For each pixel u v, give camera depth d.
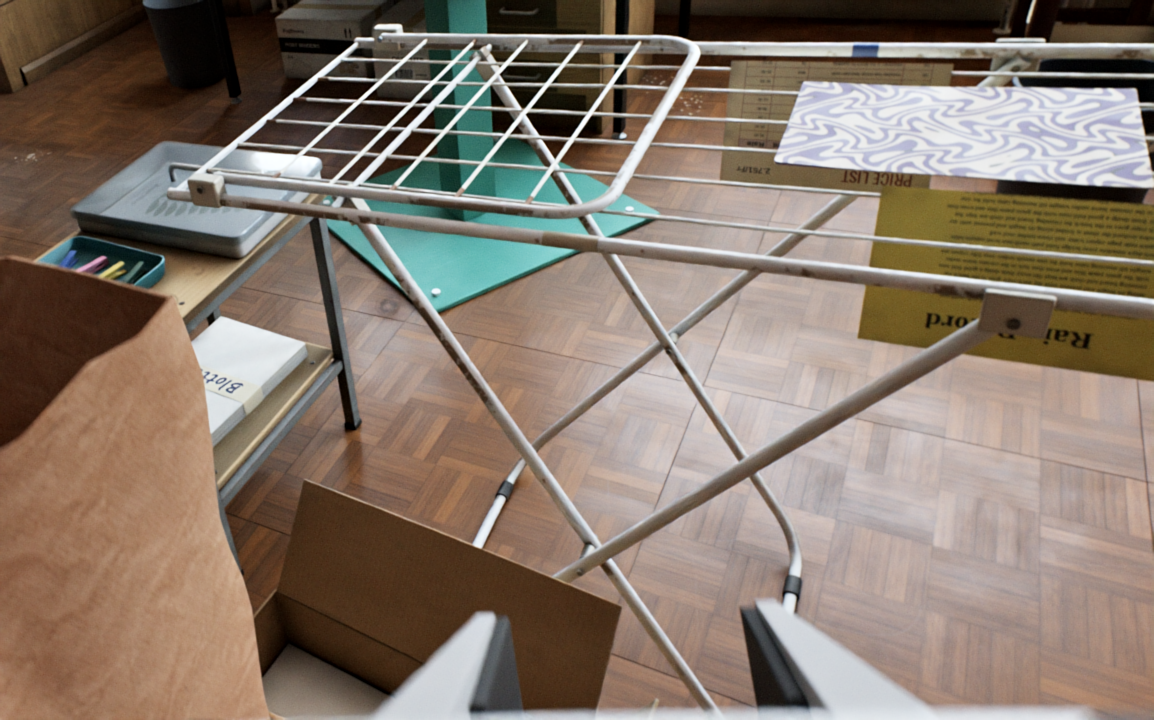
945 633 1.356
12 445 0.220
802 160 0.922
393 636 1.145
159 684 0.282
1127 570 1.398
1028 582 1.402
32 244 2.712
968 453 1.606
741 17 3.279
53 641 0.246
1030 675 1.293
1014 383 1.719
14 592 0.237
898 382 0.795
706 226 2.268
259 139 3.067
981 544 1.463
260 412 1.671
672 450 1.703
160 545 0.269
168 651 0.283
